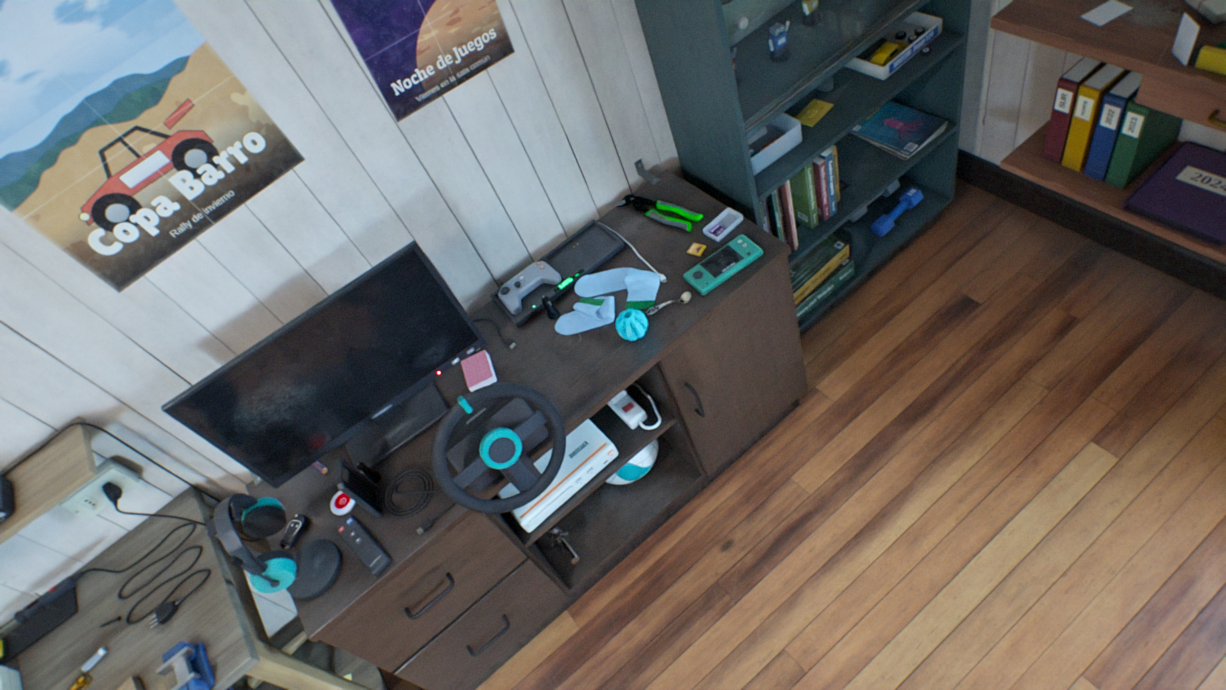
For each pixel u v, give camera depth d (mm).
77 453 1373
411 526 1515
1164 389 1976
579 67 1694
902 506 1985
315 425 1557
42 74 1129
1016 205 2474
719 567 2025
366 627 1533
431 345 1600
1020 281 2296
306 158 1437
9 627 1509
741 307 1722
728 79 1557
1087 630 1698
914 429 2105
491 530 1610
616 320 1623
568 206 1899
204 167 1336
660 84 1817
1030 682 1669
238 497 1380
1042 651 1698
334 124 1435
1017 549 1842
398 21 1400
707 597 1985
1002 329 2215
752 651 1873
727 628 1923
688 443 1955
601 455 1781
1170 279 2160
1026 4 1707
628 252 1815
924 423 2108
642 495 2110
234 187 1385
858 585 1896
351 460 1665
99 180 1249
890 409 2162
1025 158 2009
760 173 1882
